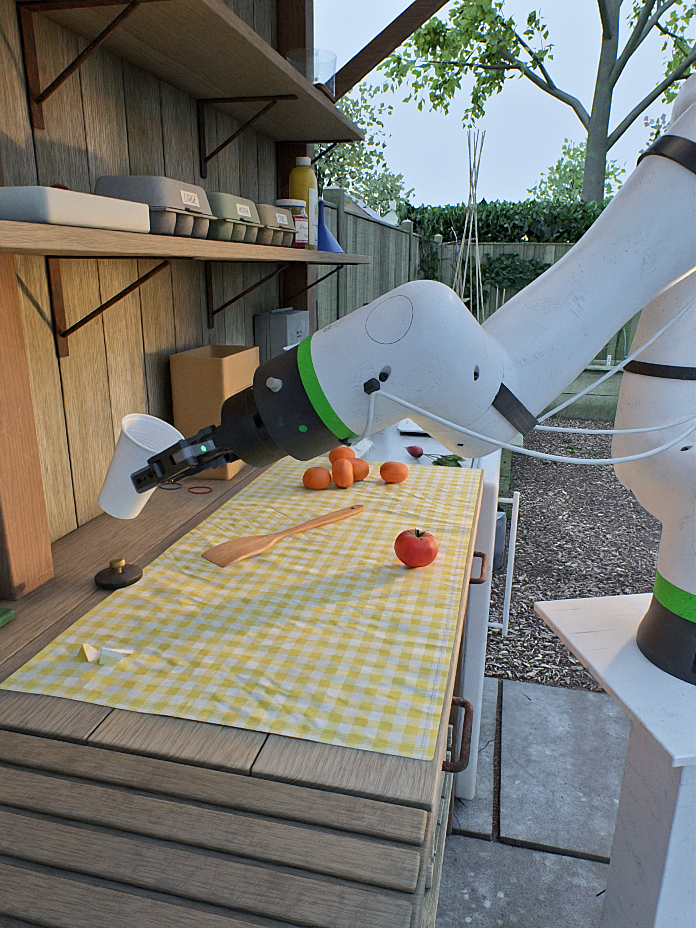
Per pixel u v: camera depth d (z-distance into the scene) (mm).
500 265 6422
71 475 1008
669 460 734
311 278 1861
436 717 599
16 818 485
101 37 821
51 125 903
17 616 764
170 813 491
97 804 498
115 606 788
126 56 1034
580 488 4059
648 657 743
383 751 556
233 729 582
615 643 776
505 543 3211
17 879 437
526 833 1558
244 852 461
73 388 992
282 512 1096
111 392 1090
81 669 661
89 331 1019
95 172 1005
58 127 917
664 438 768
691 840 768
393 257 4110
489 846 1522
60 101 917
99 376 1053
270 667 669
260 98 1266
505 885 1427
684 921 805
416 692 634
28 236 528
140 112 1110
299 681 647
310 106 1341
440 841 1289
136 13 857
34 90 860
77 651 694
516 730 1907
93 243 610
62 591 824
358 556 929
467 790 1590
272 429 579
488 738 1872
